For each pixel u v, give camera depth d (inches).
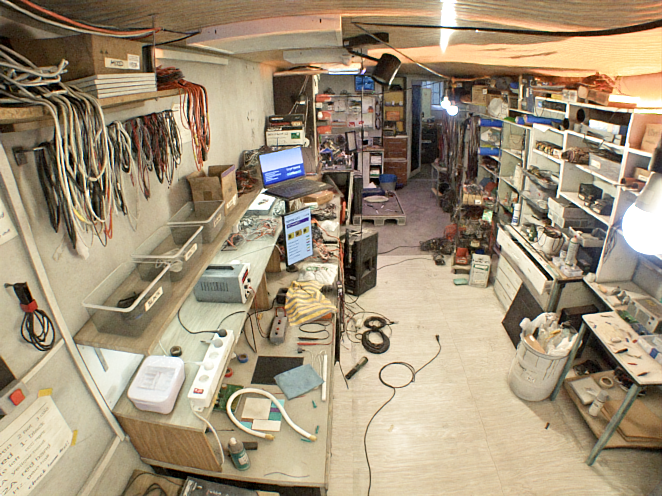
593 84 81.14
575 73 97.59
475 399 92.85
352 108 266.62
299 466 46.42
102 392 38.94
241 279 64.09
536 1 29.52
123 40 29.18
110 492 37.18
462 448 77.84
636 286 84.97
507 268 131.21
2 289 25.61
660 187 12.53
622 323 70.70
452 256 167.59
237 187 84.06
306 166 172.76
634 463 66.79
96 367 38.58
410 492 67.88
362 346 118.23
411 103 287.96
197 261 53.31
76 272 36.83
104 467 36.00
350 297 145.64
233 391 59.85
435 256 171.75
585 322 75.07
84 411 34.97
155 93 35.39
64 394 32.10
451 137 216.44
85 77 24.93
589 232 99.50
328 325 78.87
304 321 79.80
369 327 126.32
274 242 91.32
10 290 26.41
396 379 103.36
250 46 61.02
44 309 30.64
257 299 84.05
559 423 79.18
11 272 26.59
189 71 68.38
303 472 45.42
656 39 43.17
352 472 74.34
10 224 26.44
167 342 55.16
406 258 175.89
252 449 49.06
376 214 214.13
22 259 27.93
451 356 110.92
